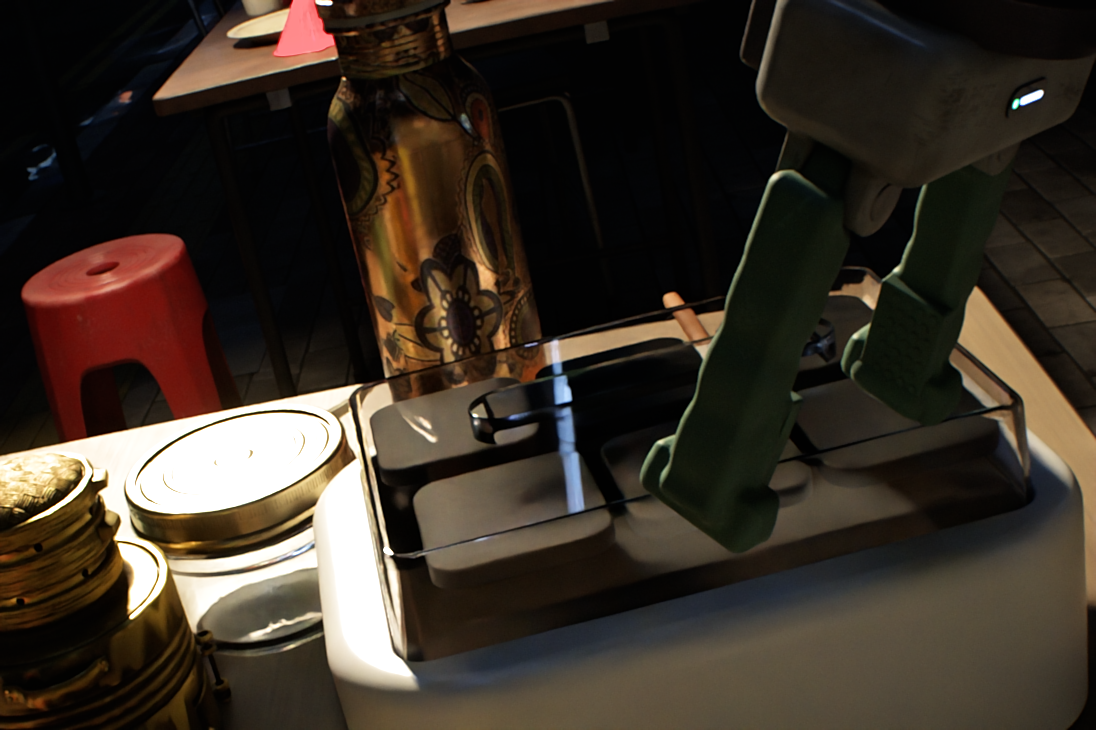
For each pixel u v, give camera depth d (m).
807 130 0.320
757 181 3.435
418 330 0.700
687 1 1.816
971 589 0.457
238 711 0.644
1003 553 0.456
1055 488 0.476
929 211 0.389
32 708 0.561
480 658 0.474
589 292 3.057
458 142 0.657
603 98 4.421
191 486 0.655
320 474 0.639
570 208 3.563
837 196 0.321
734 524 0.367
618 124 4.119
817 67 0.310
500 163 0.679
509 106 2.786
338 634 0.509
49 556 0.553
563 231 3.308
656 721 0.471
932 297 0.403
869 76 0.301
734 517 0.367
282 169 4.548
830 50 0.305
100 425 2.666
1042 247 2.745
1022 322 2.490
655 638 0.462
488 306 0.694
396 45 0.645
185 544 0.637
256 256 2.105
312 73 1.902
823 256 0.325
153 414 3.050
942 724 0.482
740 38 4.726
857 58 0.301
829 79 0.309
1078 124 3.318
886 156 0.306
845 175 0.321
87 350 2.324
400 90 0.651
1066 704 0.490
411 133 0.651
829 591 0.460
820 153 0.325
